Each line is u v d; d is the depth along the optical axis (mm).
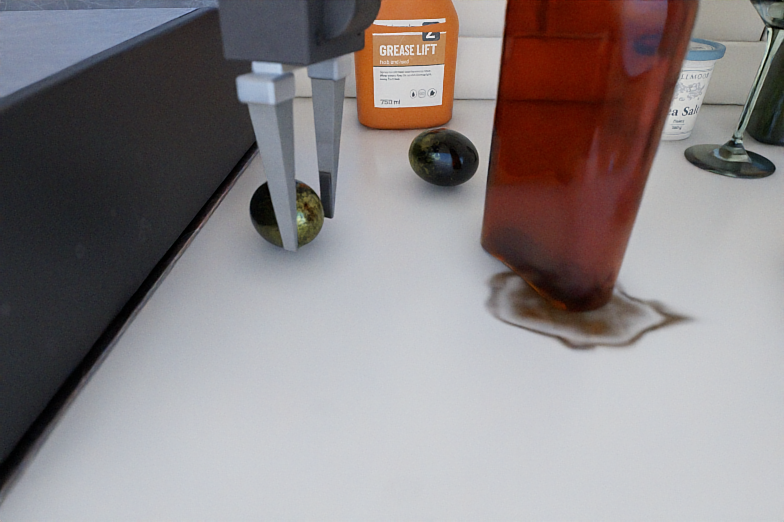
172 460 198
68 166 222
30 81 217
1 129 185
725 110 561
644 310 272
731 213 362
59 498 185
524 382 231
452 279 298
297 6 219
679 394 223
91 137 237
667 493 185
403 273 303
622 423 211
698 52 429
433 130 382
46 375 213
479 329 261
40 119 204
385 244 331
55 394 222
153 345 253
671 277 297
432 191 395
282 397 225
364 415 216
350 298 284
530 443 204
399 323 266
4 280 189
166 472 194
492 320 267
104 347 247
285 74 241
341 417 215
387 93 486
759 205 372
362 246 329
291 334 259
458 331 260
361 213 366
